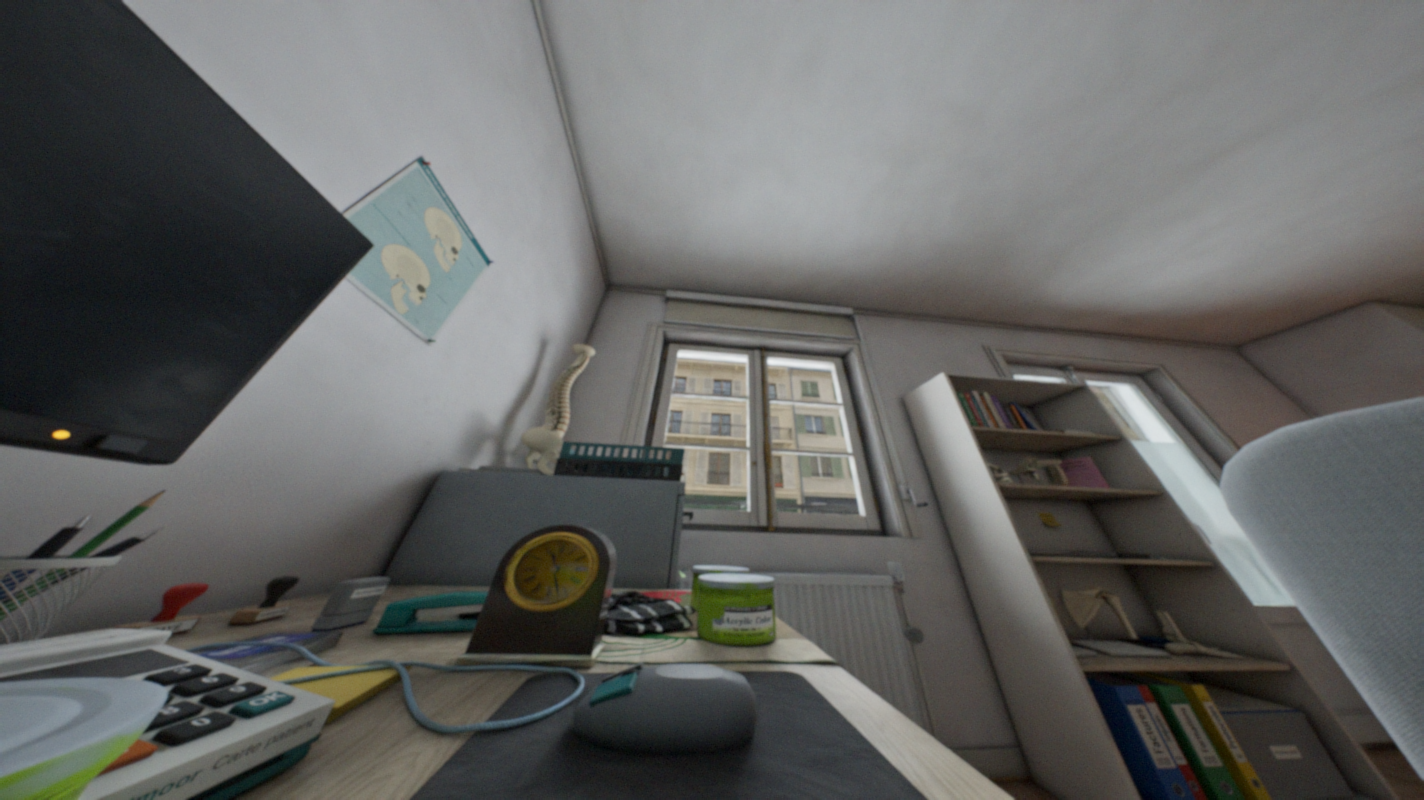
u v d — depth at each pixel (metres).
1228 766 0.917
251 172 0.251
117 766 0.114
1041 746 1.032
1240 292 2.059
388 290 0.647
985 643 1.259
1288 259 1.821
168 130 0.210
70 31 0.176
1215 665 1.027
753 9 1.023
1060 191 1.514
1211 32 1.040
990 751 1.076
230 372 0.240
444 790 0.140
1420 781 1.102
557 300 1.428
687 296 2.094
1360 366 2.098
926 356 2.138
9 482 0.303
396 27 0.605
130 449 0.195
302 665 0.269
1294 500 0.249
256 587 0.494
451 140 0.759
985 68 1.133
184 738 0.128
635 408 1.647
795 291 2.167
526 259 1.140
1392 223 1.610
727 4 1.016
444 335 0.807
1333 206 1.541
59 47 0.173
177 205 0.214
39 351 0.168
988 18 1.026
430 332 0.760
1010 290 2.101
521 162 1.044
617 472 0.890
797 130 1.320
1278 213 1.580
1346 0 0.973
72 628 0.344
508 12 0.902
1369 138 1.289
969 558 1.354
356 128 0.558
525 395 1.245
